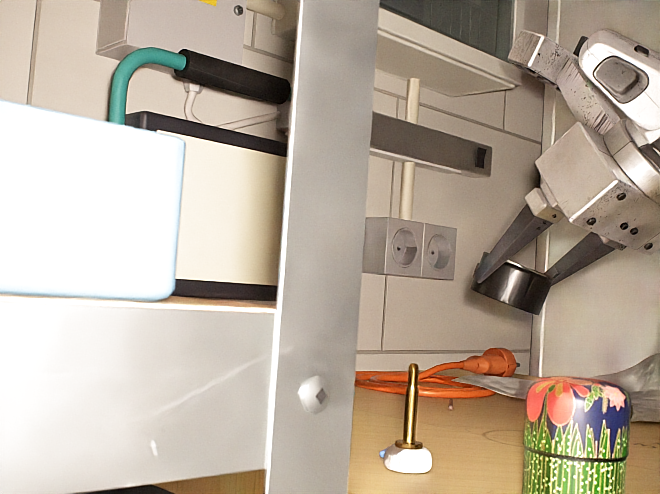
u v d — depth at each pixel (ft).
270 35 2.703
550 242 3.683
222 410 0.763
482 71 2.987
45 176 0.712
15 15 2.099
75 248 0.733
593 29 3.620
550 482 1.142
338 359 0.861
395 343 3.153
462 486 1.243
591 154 1.704
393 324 3.144
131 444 0.696
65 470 0.653
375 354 3.073
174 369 0.726
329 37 0.849
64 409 0.653
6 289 0.693
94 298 0.747
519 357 3.762
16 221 0.694
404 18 2.654
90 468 0.669
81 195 0.736
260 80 2.144
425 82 3.172
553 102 3.736
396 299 3.155
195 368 0.742
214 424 0.757
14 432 0.624
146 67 2.362
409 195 3.100
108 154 0.755
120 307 0.688
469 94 3.310
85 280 0.740
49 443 0.644
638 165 1.689
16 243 0.694
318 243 0.840
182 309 0.732
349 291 0.872
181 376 0.731
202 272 1.984
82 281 0.738
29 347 0.632
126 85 1.887
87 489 0.667
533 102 3.834
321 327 0.844
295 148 0.817
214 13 2.329
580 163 1.720
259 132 2.673
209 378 0.753
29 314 0.632
